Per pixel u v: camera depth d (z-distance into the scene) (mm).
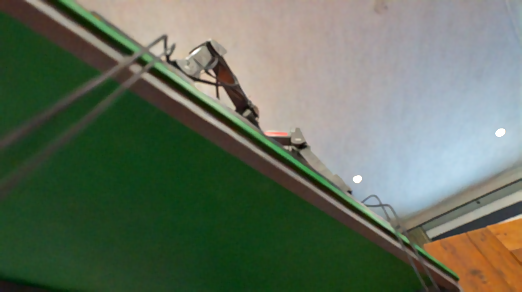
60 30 300
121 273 724
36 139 431
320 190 512
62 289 769
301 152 920
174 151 456
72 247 634
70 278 730
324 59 2262
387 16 2058
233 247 657
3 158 454
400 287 839
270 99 2490
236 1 1959
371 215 606
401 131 2777
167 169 482
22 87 374
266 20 2049
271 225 602
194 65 587
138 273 727
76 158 459
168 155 461
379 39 2168
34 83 370
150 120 415
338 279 789
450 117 2684
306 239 644
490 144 2931
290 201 551
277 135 1029
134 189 513
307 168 514
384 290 850
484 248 1415
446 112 2644
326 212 529
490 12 2069
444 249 1501
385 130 2762
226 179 503
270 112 2580
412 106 2586
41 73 361
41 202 528
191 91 387
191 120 382
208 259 691
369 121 2684
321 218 592
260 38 2134
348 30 2116
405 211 3663
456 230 3381
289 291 832
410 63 2307
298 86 2415
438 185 3340
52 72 361
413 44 2202
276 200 547
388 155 2987
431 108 2608
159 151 455
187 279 759
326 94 2475
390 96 2508
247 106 849
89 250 645
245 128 435
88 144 441
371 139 2832
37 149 444
